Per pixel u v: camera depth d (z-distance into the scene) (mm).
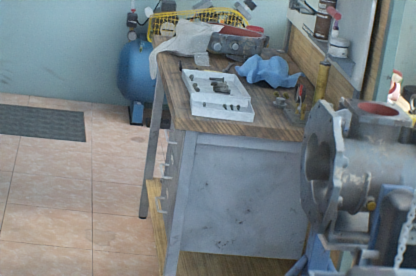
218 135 3030
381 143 2313
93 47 5854
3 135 5114
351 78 3078
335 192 2215
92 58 5873
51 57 5850
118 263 3806
